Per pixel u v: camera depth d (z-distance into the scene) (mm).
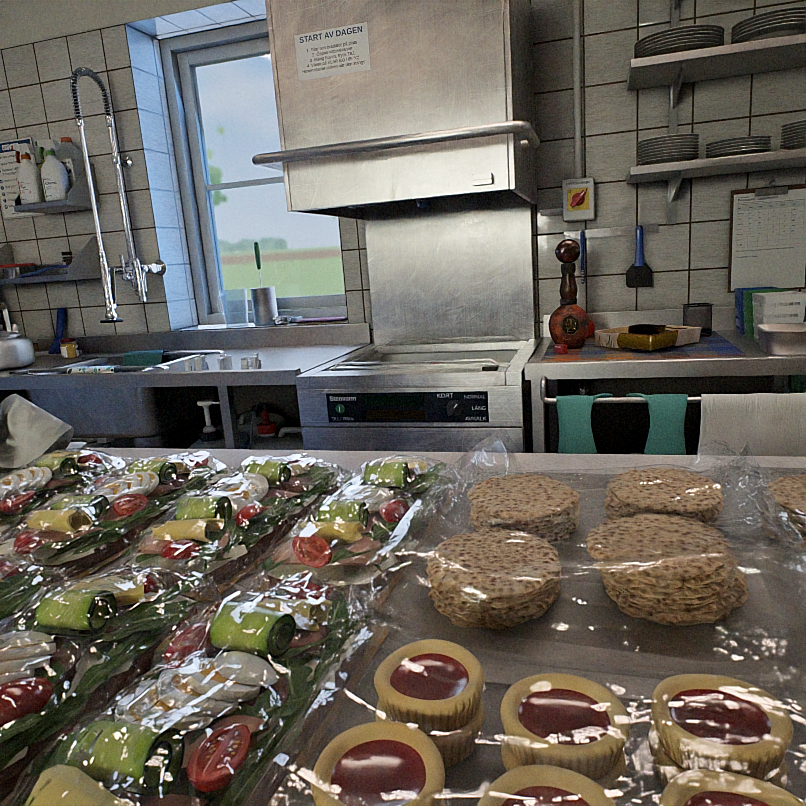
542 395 1653
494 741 314
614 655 373
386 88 1665
